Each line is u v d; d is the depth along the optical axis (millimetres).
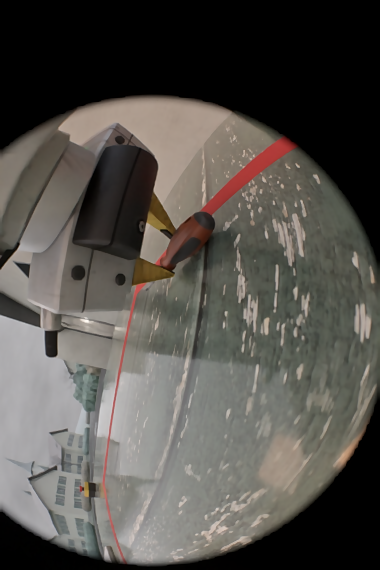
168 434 111
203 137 209
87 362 10092
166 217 125
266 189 56
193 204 164
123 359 359
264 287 63
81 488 515
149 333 217
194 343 112
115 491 202
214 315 97
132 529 97
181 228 112
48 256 56
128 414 228
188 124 170
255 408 54
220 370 81
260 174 57
